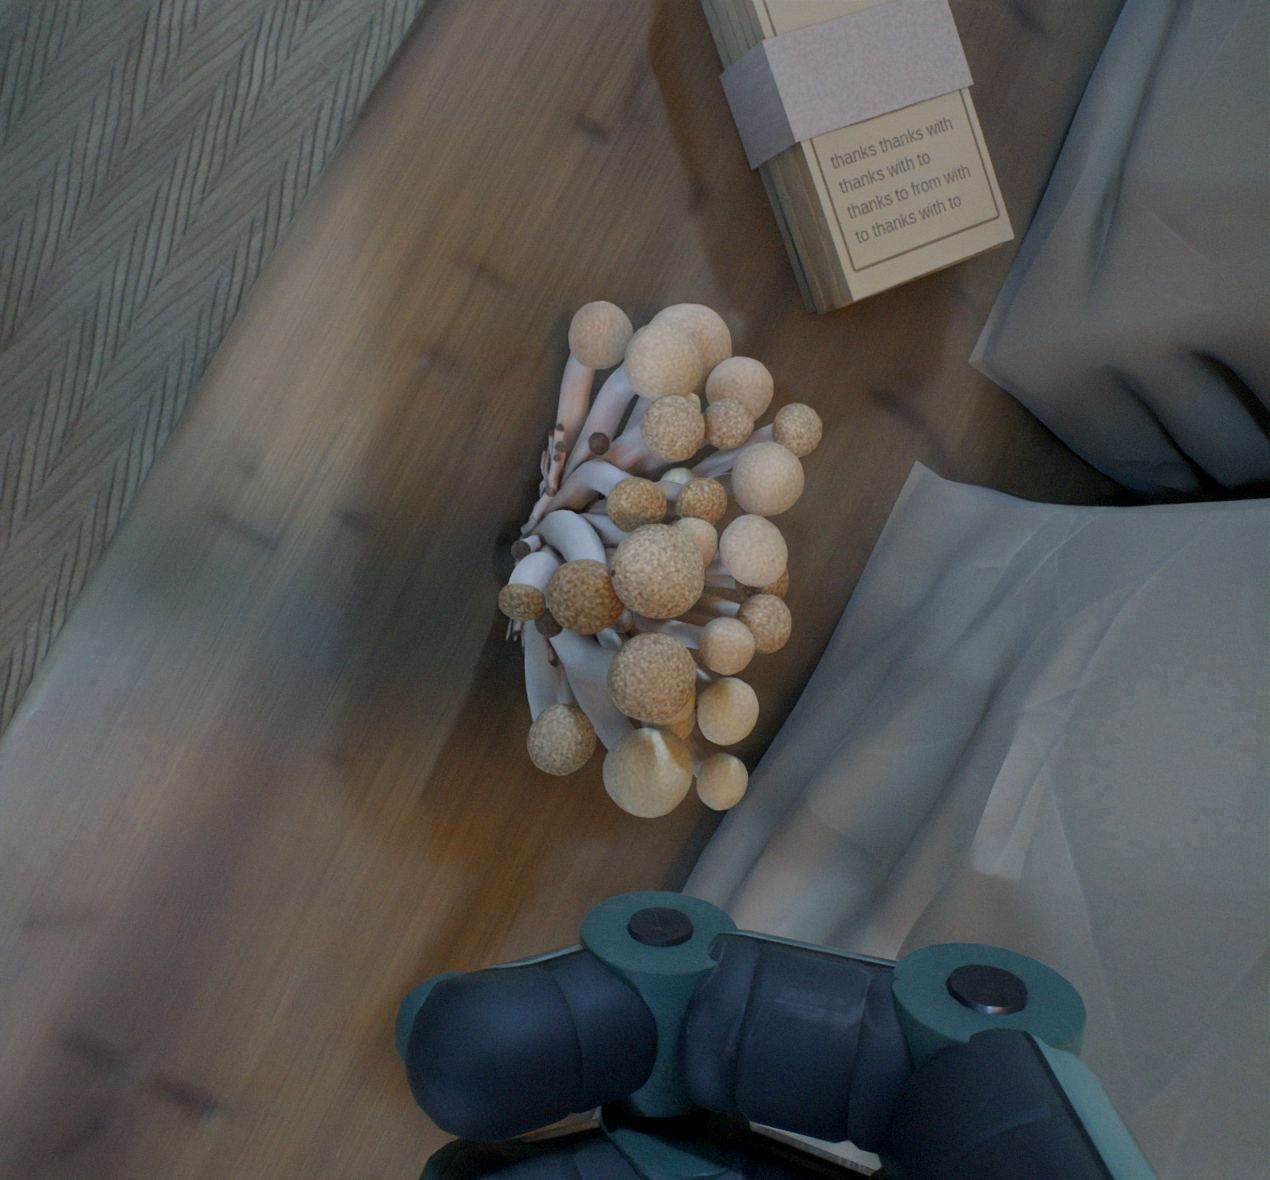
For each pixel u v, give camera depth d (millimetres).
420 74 288
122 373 974
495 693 304
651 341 243
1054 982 83
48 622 965
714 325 270
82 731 270
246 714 283
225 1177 286
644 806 242
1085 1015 80
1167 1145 169
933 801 265
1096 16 356
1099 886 207
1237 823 192
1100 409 332
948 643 288
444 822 300
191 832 279
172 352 986
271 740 285
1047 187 347
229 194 994
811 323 328
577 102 302
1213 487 344
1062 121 353
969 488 333
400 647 295
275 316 280
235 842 283
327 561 288
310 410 284
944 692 273
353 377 287
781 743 313
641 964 86
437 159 291
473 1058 79
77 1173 274
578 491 271
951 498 328
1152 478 341
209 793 280
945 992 82
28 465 953
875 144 303
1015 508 309
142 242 973
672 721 245
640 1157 86
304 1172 293
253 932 286
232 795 282
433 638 297
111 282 967
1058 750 227
